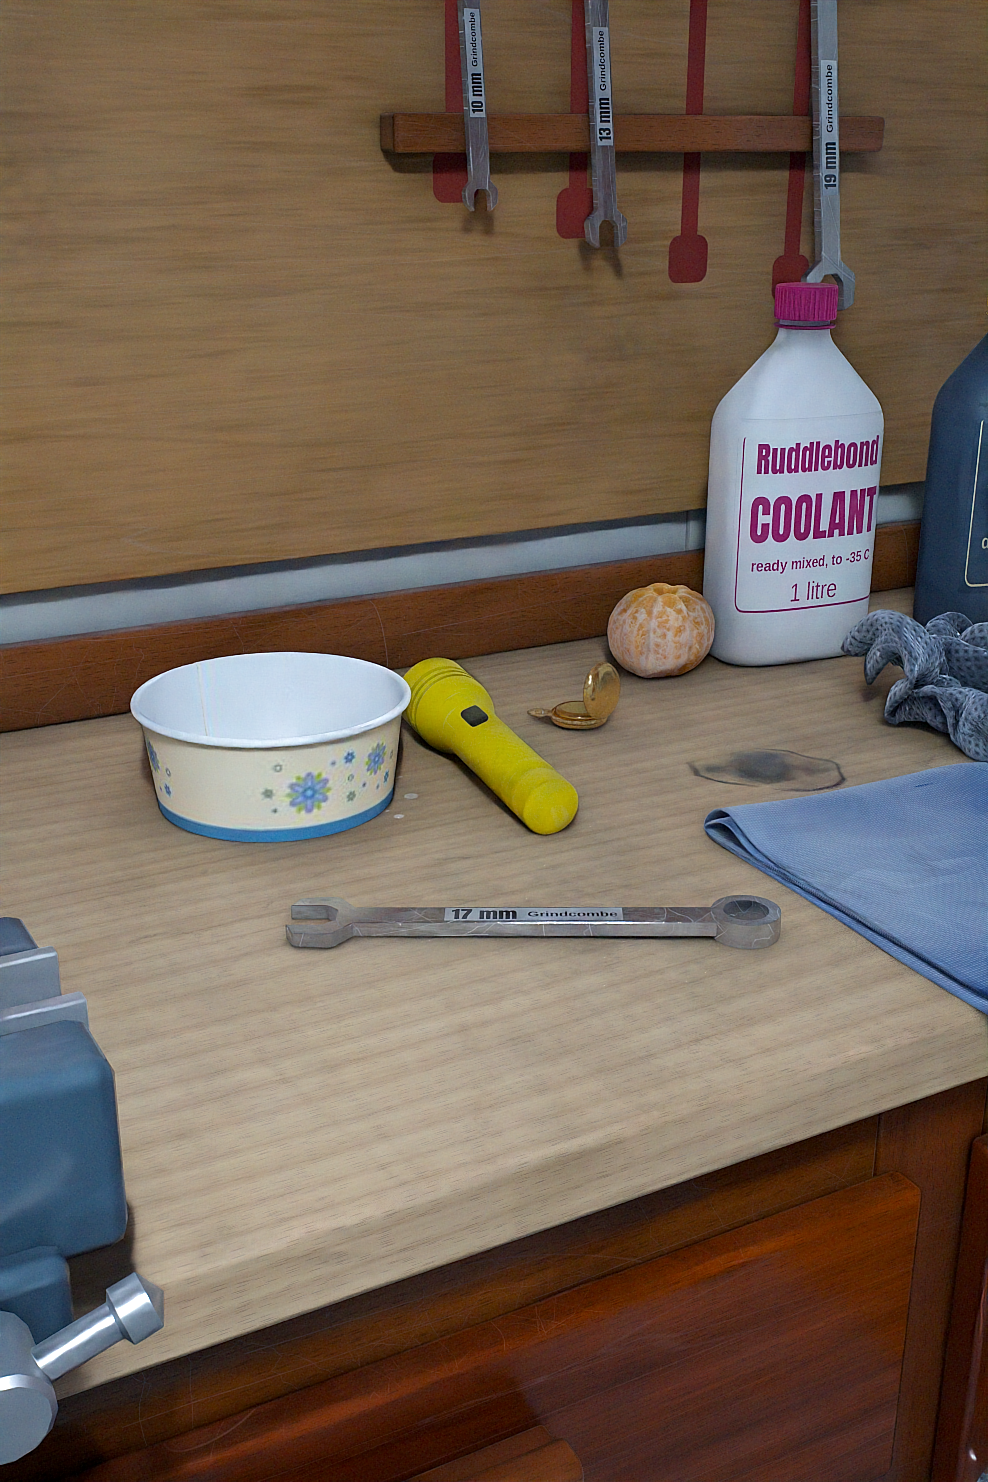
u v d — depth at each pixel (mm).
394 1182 549
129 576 969
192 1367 545
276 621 1020
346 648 1050
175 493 967
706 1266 628
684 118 1029
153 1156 563
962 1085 699
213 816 811
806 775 900
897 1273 683
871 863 779
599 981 680
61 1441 529
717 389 1132
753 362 1140
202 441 965
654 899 753
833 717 990
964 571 1126
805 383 1031
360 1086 605
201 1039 636
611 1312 607
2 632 958
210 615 1018
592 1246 620
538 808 812
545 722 980
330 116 942
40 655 954
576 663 1090
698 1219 644
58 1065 430
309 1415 554
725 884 769
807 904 749
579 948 708
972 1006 662
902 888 753
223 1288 515
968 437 1097
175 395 949
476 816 845
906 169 1152
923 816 829
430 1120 584
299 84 928
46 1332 435
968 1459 754
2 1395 396
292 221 950
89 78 873
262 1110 590
